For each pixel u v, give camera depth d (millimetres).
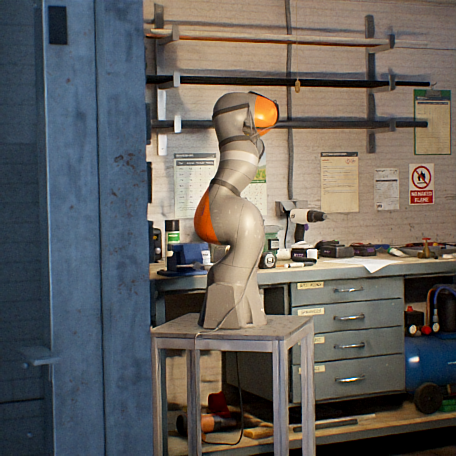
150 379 1624
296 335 3446
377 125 4856
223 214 3459
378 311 4333
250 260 3475
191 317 3723
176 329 3442
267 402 4801
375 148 5088
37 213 1734
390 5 5094
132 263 1604
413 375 4519
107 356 1617
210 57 4699
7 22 1701
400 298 4385
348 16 4996
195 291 3995
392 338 4368
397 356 4381
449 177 5281
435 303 4604
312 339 3698
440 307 4658
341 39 4756
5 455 1726
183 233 4675
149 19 4570
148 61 4575
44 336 1638
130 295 1604
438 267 4413
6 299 1717
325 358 4233
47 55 1582
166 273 3905
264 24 4808
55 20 1583
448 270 4436
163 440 3956
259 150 3953
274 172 4858
